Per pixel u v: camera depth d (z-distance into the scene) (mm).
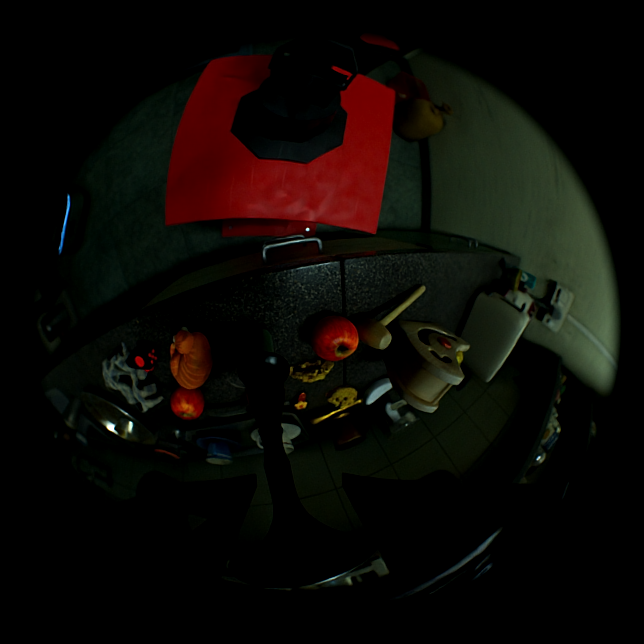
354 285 241
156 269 665
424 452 418
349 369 346
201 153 139
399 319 315
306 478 403
